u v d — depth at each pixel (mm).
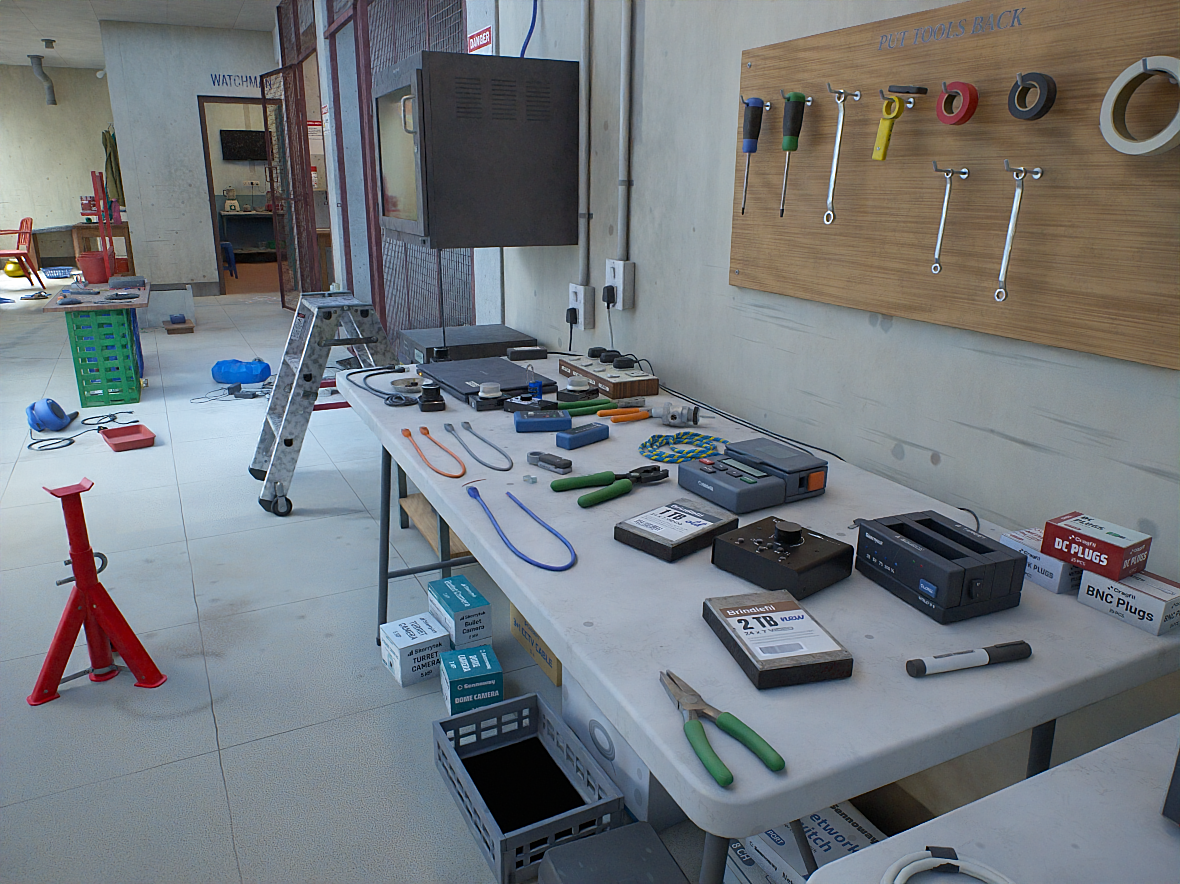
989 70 1166
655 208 2056
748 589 1010
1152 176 989
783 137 1499
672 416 1670
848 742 733
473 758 1816
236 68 8629
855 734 744
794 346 1648
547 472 1412
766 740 735
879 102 1352
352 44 5678
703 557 1095
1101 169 1043
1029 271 1150
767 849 1408
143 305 4582
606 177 2264
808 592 984
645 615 947
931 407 1358
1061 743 1215
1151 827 635
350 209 5967
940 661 832
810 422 1633
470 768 1785
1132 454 1071
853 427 1527
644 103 2041
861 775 718
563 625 925
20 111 11320
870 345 1463
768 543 1026
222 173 12582
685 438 1593
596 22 2207
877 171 1375
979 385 1269
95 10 7594
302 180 6987
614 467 1439
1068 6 1053
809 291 1561
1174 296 983
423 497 3022
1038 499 1202
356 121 5824
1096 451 1114
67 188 11793
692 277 1945
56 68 11360
